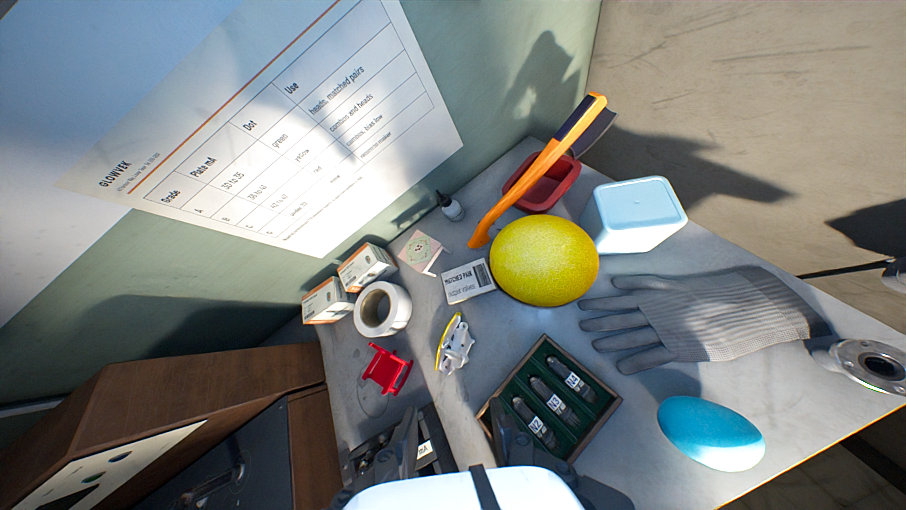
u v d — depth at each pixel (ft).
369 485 0.333
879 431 1.582
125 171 0.726
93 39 0.540
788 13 0.750
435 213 1.678
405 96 0.998
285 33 0.682
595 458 0.824
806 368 0.721
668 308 0.871
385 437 1.028
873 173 0.836
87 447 0.683
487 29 0.974
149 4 0.543
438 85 1.046
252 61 0.690
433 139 1.246
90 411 0.727
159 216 0.870
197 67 0.645
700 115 1.146
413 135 1.163
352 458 1.048
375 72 0.874
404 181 1.366
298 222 1.199
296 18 0.671
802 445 0.667
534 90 1.367
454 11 0.865
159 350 1.381
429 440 0.952
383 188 1.323
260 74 0.719
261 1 0.617
